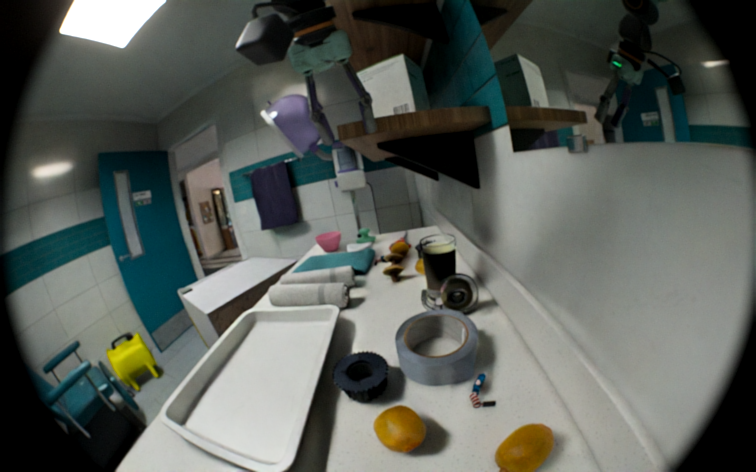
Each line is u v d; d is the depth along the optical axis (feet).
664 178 0.165
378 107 1.125
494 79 0.766
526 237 0.823
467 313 1.130
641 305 0.231
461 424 0.509
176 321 5.032
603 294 0.374
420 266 1.655
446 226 2.413
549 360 0.569
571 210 0.511
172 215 5.779
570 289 0.532
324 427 0.567
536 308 0.709
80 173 1.984
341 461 0.423
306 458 0.425
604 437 0.166
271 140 5.321
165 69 3.048
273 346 1.053
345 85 4.897
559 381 0.477
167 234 5.458
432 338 1.002
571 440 0.265
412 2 0.980
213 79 4.800
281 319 1.280
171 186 5.765
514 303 0.911
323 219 5.775
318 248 2.982
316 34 0.415
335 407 0.665
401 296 1.463
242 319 1.197
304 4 0.336
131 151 3.755
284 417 0.592
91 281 2.287
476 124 1.012
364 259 2.054
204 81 4.712
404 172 5.383
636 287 0.256
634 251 0.270
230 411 0.571
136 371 2.328
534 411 0.448
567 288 0.549
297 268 2.110
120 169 3.377
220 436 0.428
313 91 0.586
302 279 1.661
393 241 2.723
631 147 0.240
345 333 1.156
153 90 3.487
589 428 0.242
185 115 5.157
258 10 2.870
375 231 5.777
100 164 2.538
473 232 1.584
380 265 2.061
